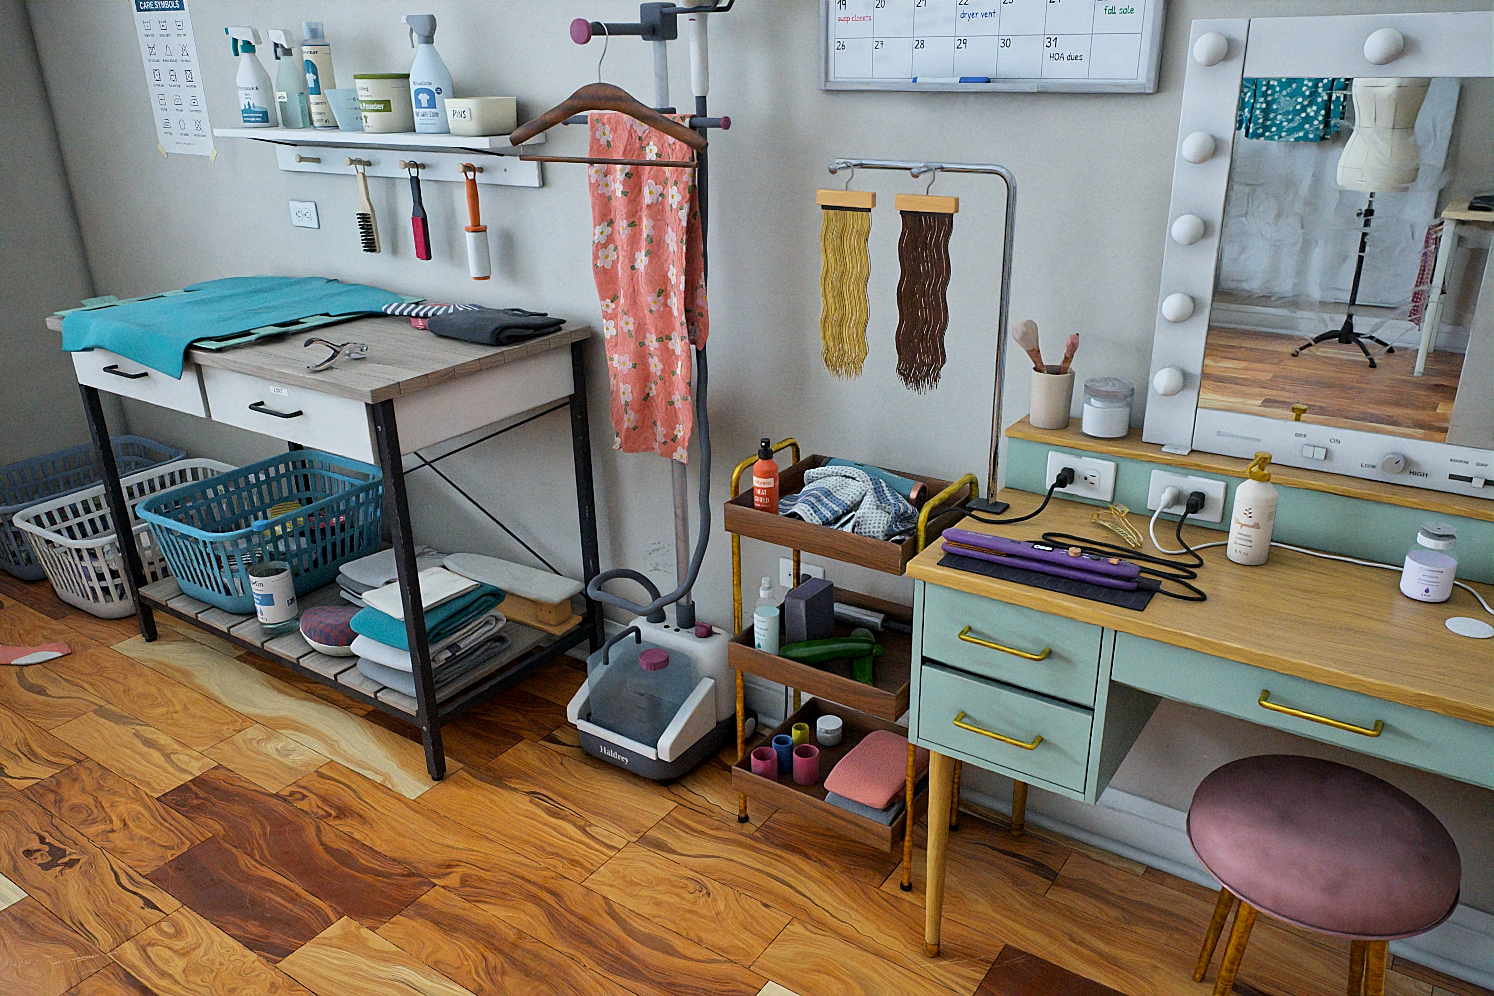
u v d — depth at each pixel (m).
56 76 3.524
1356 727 1.360
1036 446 1.896
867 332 2.176
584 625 2.806
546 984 1.924
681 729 2.381
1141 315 1.870
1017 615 1.614
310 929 2.056
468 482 3.019
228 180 3.189
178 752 2.588
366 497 3.013
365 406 2.146
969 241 1.998
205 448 3.748
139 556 3.285
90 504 3.426
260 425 2.375
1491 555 1.562
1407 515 1.606
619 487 2.699
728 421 2.443
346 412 2.185
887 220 2.075
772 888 2.133
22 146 3.561
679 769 2.412
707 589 2.643
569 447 2.752
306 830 2.319
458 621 2.502
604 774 2.479
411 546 2.266
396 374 2.188
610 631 2.872
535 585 2.734
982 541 1.659
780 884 2.143
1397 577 1.603
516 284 2.674
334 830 2.317
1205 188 1.657
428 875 2.185
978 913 2.062
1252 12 1.639
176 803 2.411
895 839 2.057
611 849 2.246
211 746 2.609
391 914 2.088
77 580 3.171
